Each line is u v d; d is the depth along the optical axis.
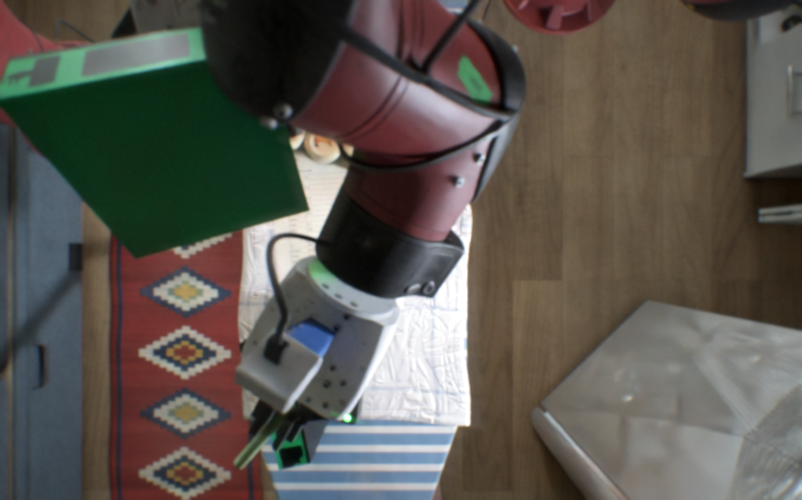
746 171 1.597
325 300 0.300
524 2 0.681
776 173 1.517
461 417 0.698
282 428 0.356
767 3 0.366
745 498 0.773
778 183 1.597
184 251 1.591
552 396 1.530
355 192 0.265
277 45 0.145
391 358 0.699
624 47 1.597
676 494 0.880
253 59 0.151
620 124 1.597
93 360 1.597
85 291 1.597
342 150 0.243
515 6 0.687
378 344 0.302
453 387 0.698
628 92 1.597
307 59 0.148
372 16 0.146
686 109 1.597
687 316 1.306
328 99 0.168
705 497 0.829
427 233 0.267
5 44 0.464
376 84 0.169
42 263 1.364
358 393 0.316
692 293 1.597
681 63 1.597
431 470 0.699
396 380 0.699
